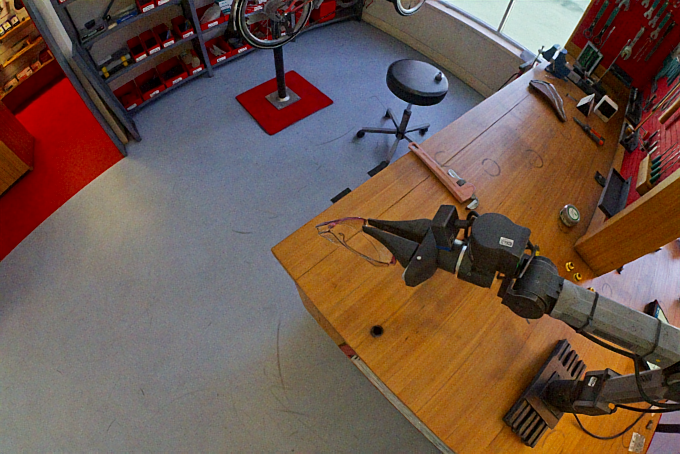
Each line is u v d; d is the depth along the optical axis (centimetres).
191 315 135.0
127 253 146.0
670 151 49.1
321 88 222.8
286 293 146.2
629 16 95.7
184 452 99.9
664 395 19.4
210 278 145.7
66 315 121.2
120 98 193.3
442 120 216.7
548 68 122.1
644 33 94.0
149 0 139.6
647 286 68.0
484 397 53.1
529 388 51.2
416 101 144.4
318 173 182.7
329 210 72.4
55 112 201.4
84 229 149.0
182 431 105.3
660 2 75.0
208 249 153.2
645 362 52.8
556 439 46.9
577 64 138.8
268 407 117.9
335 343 129.3
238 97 211.0
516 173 84.2
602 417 48.4
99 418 98.1
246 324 136.5
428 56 261.0
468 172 82.1
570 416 49.6
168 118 198.9
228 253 153.4
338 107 213.0
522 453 45.9
